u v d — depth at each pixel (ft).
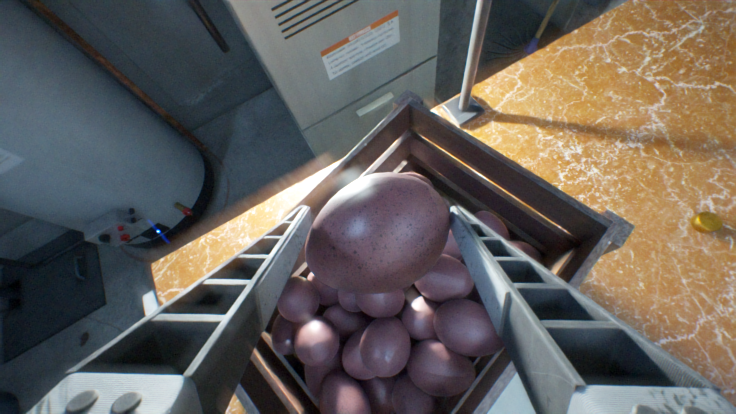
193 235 4.864
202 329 0.250
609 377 0.248
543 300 0.290
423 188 0.467
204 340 0.254
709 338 1.395
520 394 1.417
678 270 1.518
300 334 1.293
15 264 3.446
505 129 1.969
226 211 4.947
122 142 3.463
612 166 1.771
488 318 1.090
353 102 3.394
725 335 1.390
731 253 1.513
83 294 4.754
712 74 1.904
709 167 1.688
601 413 0.172
